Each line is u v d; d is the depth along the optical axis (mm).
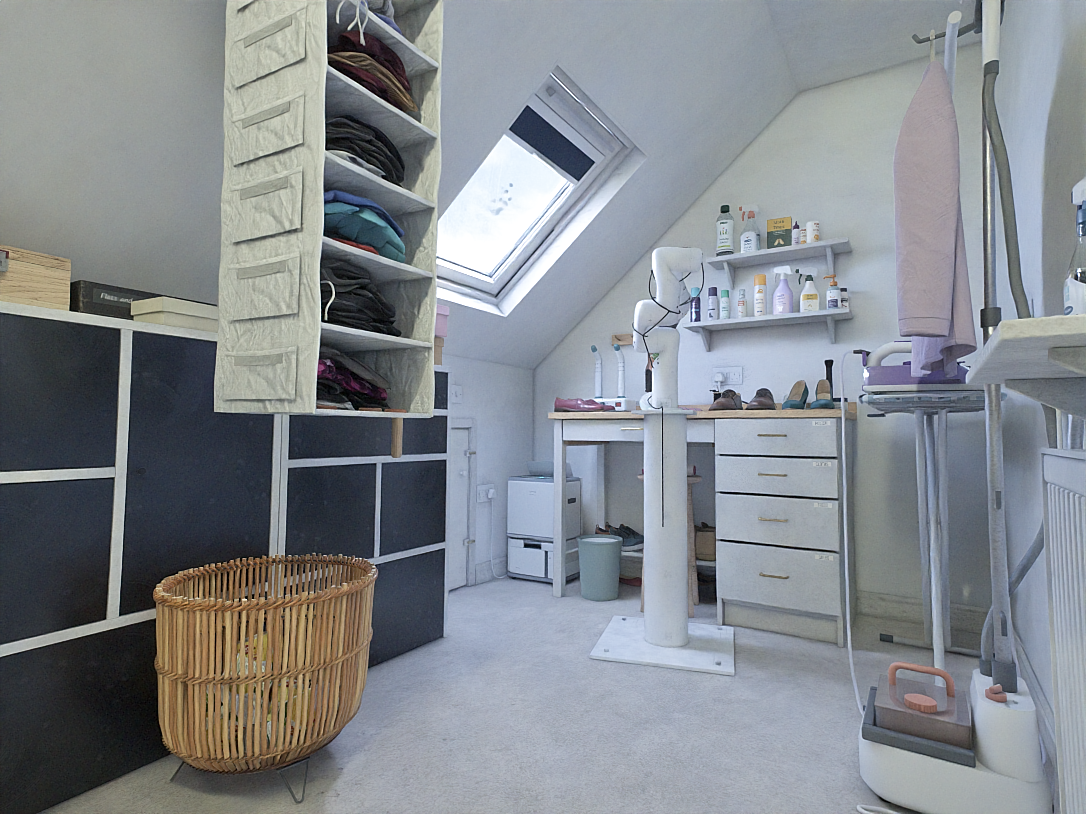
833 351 2763
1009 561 2248
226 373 1213
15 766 1233
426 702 1747
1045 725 1554
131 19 1288
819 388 2525
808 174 2855
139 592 1415
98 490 1349
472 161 2083
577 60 2005
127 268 1698
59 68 1287
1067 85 1234
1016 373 830
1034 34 1600
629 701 1761
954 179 1172
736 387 2979
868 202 2721
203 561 1537
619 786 1346
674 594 2177
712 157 2903
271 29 1172
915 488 2579
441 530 2282
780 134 2930
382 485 2037
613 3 1915
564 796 1308
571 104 2271
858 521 2682
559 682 1888
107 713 1362
